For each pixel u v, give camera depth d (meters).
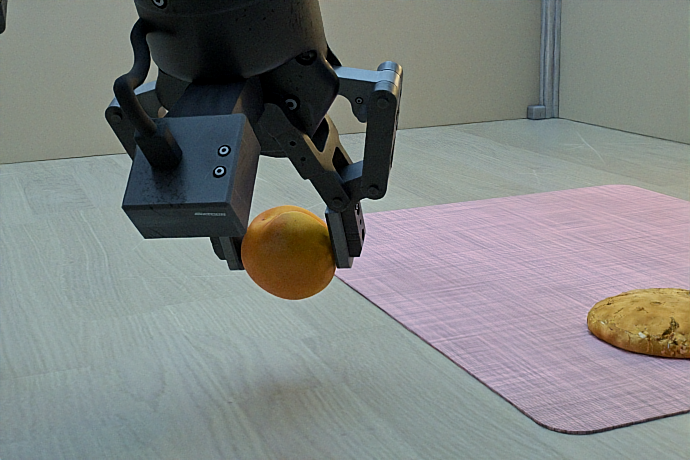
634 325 0.518
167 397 0.482
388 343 0.545
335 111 1.280
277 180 1.003
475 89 1.348
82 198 0.944
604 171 1.000
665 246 0.715
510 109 1.374
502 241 0.741
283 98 0.427
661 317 0.518
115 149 1.187
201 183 0.355
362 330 0.566
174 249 0.752
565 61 1.352
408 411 0.458
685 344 0.504
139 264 0.714
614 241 0.732
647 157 1.069
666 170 0.996
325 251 0.480
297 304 0.615
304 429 0.443
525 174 0.996
